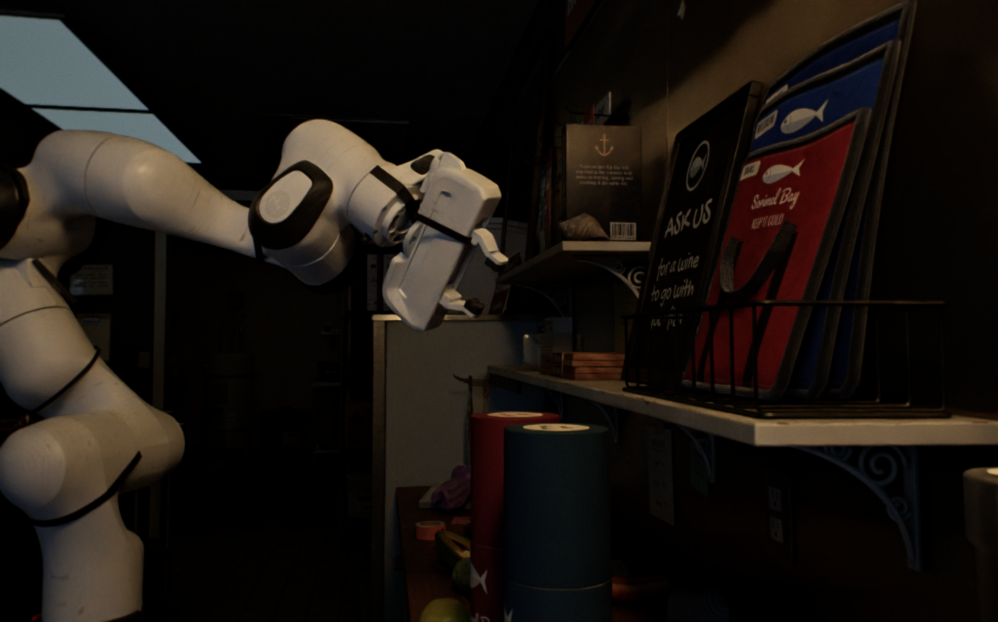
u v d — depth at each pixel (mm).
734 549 1288
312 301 9415
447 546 1477
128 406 1131
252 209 993
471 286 3448
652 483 1652
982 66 775
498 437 839
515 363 2510
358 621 3756
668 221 1425
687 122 1483
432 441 2467
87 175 1054
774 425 705
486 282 3457
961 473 797
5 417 5688
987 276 764
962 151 797
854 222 827
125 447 1075
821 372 814
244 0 2903
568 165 1621
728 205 1184
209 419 8822
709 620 1132
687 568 1481
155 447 1128
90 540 1044
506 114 3606
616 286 1896
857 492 963
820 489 1041
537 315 2516
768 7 1186
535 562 705
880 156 856
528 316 2512
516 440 721
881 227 918
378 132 4619
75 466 1003
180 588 4643
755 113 1219
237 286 9316
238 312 9305
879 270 921
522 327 2517
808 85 983
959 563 802
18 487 985
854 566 971
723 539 1328
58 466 989
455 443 2476
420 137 4767
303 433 8958
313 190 977
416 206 992
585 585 704
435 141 4860
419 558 1614
